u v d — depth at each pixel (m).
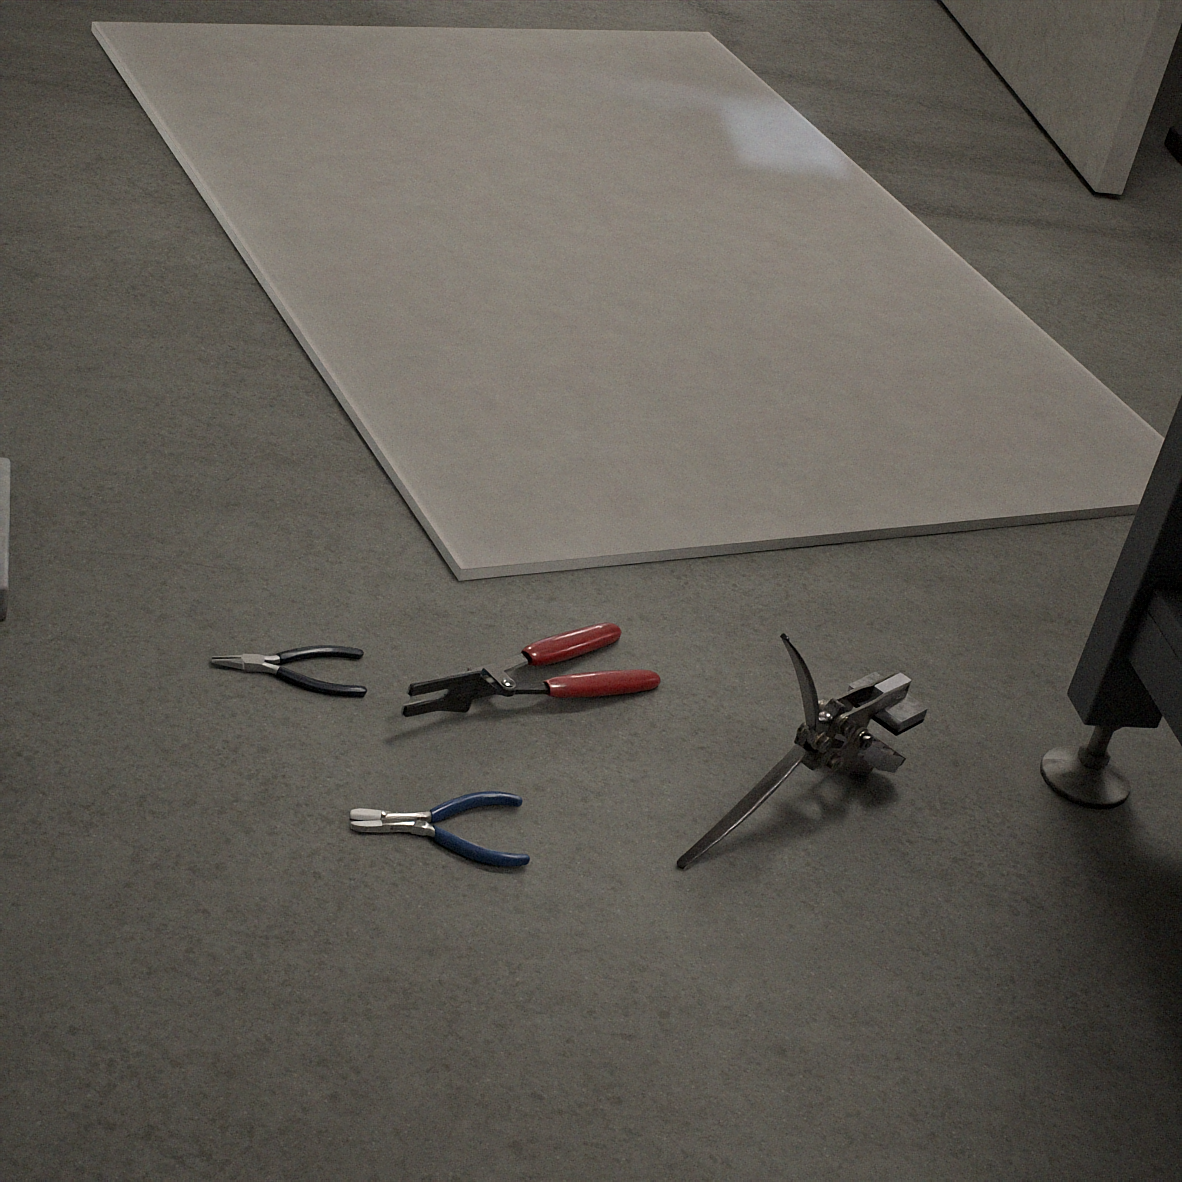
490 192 2.785
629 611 2.134
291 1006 1.645
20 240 2.488
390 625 2.044
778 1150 1.622
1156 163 3.327
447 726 1.942
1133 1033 1.794
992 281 2.886
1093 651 1.977
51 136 2.708
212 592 2.033
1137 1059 1.770
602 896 1.805
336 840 1.798
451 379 2.396
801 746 1.897
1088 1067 1.752
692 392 2.473
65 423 2.210
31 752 1.813
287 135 2.806
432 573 2.123
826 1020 1.739
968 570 2.309
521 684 1.969
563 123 2.998
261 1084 1.580
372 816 1.819
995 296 2.820
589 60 3.195
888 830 1.942
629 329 2.564
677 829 1.889
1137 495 2.477
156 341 2.369
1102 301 2.900
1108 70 3.150
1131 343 2.816
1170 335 2.857
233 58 2.964
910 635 2.192
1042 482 2.460
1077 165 3.224
